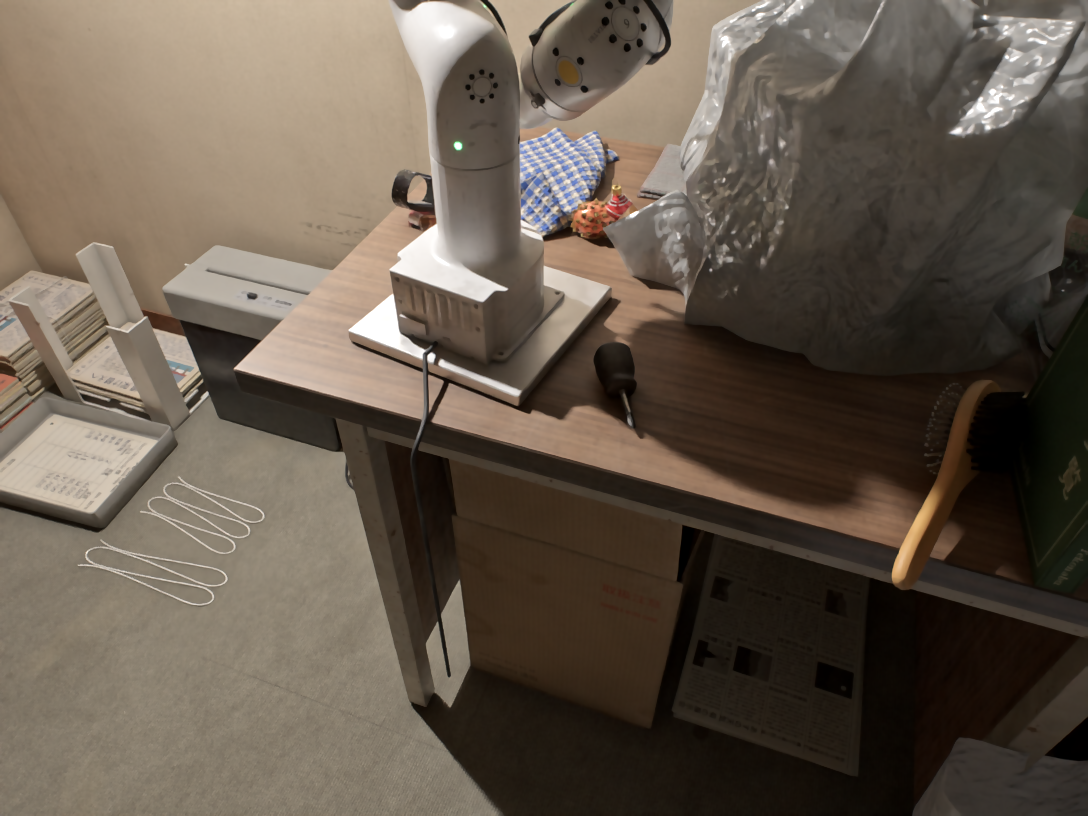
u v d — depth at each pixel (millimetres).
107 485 1564
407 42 662
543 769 1167
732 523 641
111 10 1359
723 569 1425
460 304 694
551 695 1249
